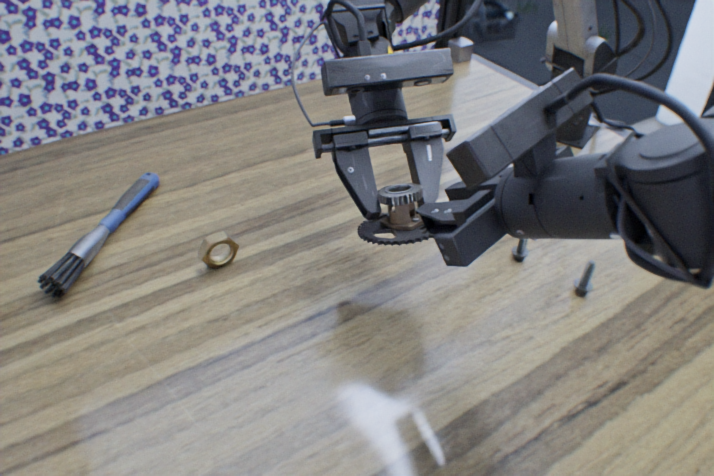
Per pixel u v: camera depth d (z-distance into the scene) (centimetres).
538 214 38.9
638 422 52.5
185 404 52.9
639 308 63.9
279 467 48.3
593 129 95.5
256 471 48.0
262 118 96.7
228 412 52.3
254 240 71.5
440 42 120.0
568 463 49.2
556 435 51.3
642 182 31.9
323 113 98.8
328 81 51.7
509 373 56.5
